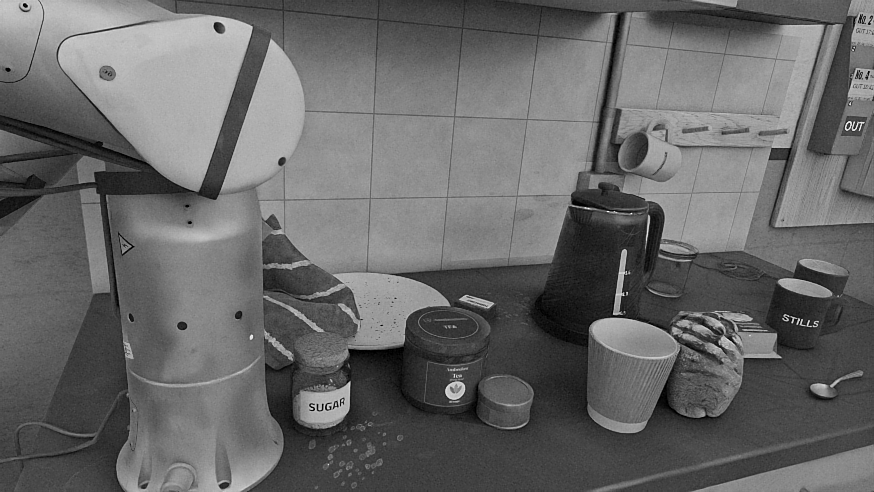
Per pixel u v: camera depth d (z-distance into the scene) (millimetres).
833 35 1282
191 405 511
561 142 1135
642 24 1110
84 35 334
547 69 1070
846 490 845
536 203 1162
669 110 1198
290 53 903
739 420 733
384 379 755
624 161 1158
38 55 325
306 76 923
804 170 1396
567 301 893
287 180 968
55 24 326
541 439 664
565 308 897
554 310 915
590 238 859
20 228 862
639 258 875
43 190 449
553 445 656
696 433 699
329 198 1005
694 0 773
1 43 314
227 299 497
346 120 970
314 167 977
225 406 527
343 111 963
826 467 802
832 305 1034
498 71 1037
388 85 975
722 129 1248
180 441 520
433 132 1032
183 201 471
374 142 1000
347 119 970
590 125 1145
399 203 1055
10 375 927
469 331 695
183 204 470
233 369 522
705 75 1205
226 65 373
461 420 686
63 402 657
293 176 970
